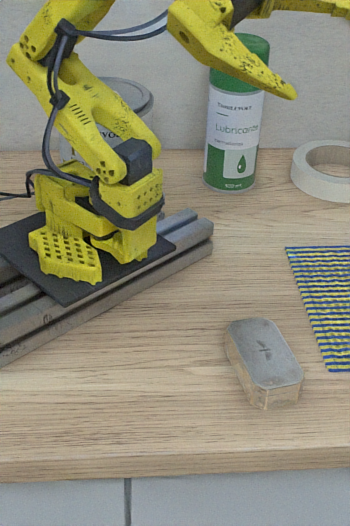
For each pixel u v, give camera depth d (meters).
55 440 0.602
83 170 0.712
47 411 0.626
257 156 0.910
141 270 0.739
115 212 0.637
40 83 0.625
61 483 0.644
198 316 0.729
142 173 0.640
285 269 0.794
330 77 0.965
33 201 0.887
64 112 0.617
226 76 0.831
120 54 0.926
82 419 0.621
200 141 1.004
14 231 0.754
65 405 0.632
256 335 0.672
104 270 0.707
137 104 0.826
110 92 0.649
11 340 0.667
